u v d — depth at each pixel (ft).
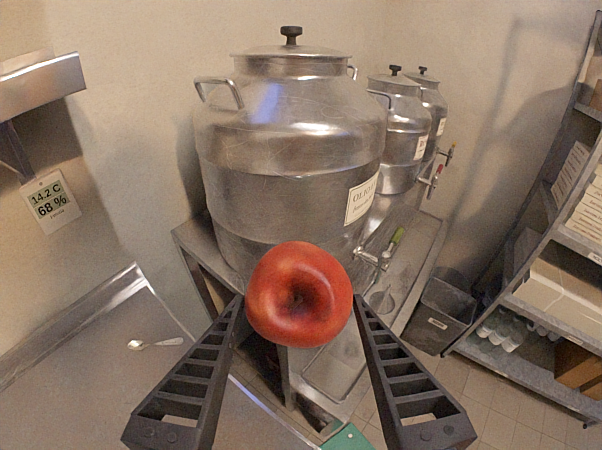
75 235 1.366
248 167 1.114
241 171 1.128
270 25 1.914
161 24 1.241
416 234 3.978
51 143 1.038
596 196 1.696
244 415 1.206
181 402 0.276
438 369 3.927
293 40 1.197
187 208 2.143
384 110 1.297
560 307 2.373
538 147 2.865
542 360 3.278
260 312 0.462
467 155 3.720
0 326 0.976
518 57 2.455
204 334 0.409
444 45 3.046
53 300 1.321
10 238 0.973
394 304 2.912
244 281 1.674
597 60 1.717
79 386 1.137
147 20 1.157
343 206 1.326
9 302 1.024
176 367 0.330
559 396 2.673
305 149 1.047
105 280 1.679
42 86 0.406
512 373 3.212
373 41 3.376
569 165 2.284
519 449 2.503
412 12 3.032
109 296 1.657
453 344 3.769
